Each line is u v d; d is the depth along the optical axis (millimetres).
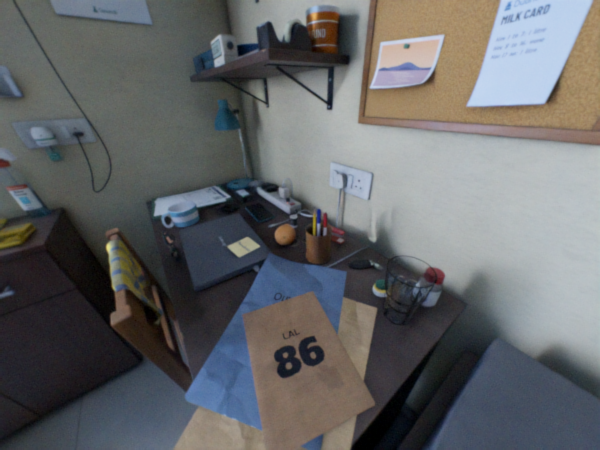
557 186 351
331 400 342
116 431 888
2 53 682
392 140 550
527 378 336
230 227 774
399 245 642
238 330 451
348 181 707
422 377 751
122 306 391
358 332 440
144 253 1179
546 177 357
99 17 761
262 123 1054
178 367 482
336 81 627
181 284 571
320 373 375
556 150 339
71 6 718
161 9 845
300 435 307
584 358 395
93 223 993
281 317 472
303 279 566
